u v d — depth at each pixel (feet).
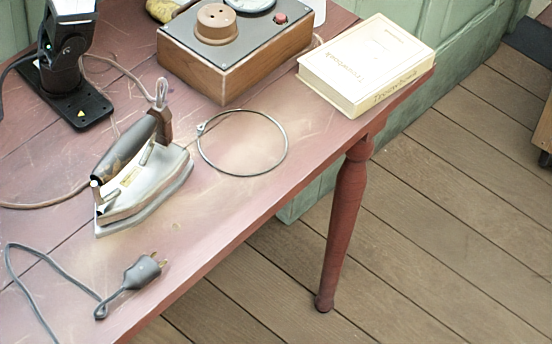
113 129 4.213
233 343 6.314
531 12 9.282
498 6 7.943
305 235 7.016
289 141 4.256
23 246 3.693
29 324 3.464
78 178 3.994
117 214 3.743
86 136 4.169
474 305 6.697
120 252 3.746
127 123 4.247
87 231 3.802
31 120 4.209
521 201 7.445
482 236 7.174
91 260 3.704
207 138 4.224
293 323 6.469
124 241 3.786
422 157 7.685
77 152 4.098
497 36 8.440
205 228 3.871
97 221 3.714
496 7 7.952
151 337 6.283
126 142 3.631
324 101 4.459
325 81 4.391
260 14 4.464
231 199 3.991
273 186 4.062
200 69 4.299
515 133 7.992
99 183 3.593
